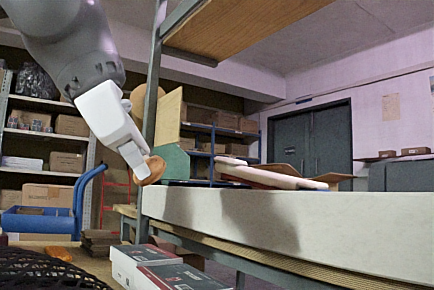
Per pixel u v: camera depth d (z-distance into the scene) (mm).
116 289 487
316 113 4046
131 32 3216
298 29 3182
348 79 3545
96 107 328
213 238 674
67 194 1415
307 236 422
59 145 3586
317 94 3904
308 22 3023
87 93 337
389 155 2822
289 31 3241
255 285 2938
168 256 510
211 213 638
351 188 3347
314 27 3112
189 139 4348
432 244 278
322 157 3880
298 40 3432
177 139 893
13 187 3234
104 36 413
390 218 323
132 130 348
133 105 1215
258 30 982
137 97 1223
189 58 1168
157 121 1046
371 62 3291
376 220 338
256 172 879
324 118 3923
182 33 1023
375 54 3253
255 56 3947
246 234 535
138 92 1227
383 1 2515
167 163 1298
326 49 3603
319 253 400
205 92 4865
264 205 506
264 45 3617
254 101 5045
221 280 3080
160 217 858
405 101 2911
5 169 2720
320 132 3954
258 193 522
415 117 2806
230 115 4511
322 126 3937
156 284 355
